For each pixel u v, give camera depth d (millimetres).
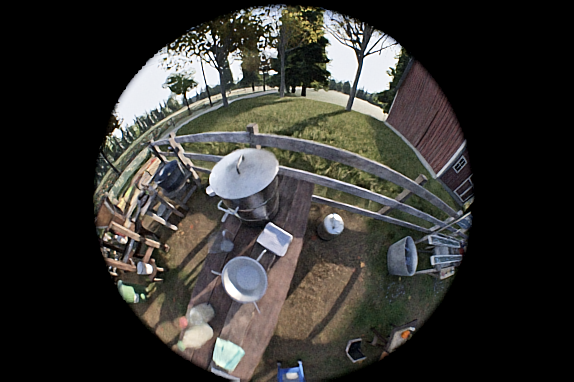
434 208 1466
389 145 3325
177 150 1289
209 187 1827
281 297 459
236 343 243
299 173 1342
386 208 1322
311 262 1280
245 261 535
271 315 390
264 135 1039
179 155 1364
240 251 608
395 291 802
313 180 1360
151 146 1866
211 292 433
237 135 1115
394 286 860
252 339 279
